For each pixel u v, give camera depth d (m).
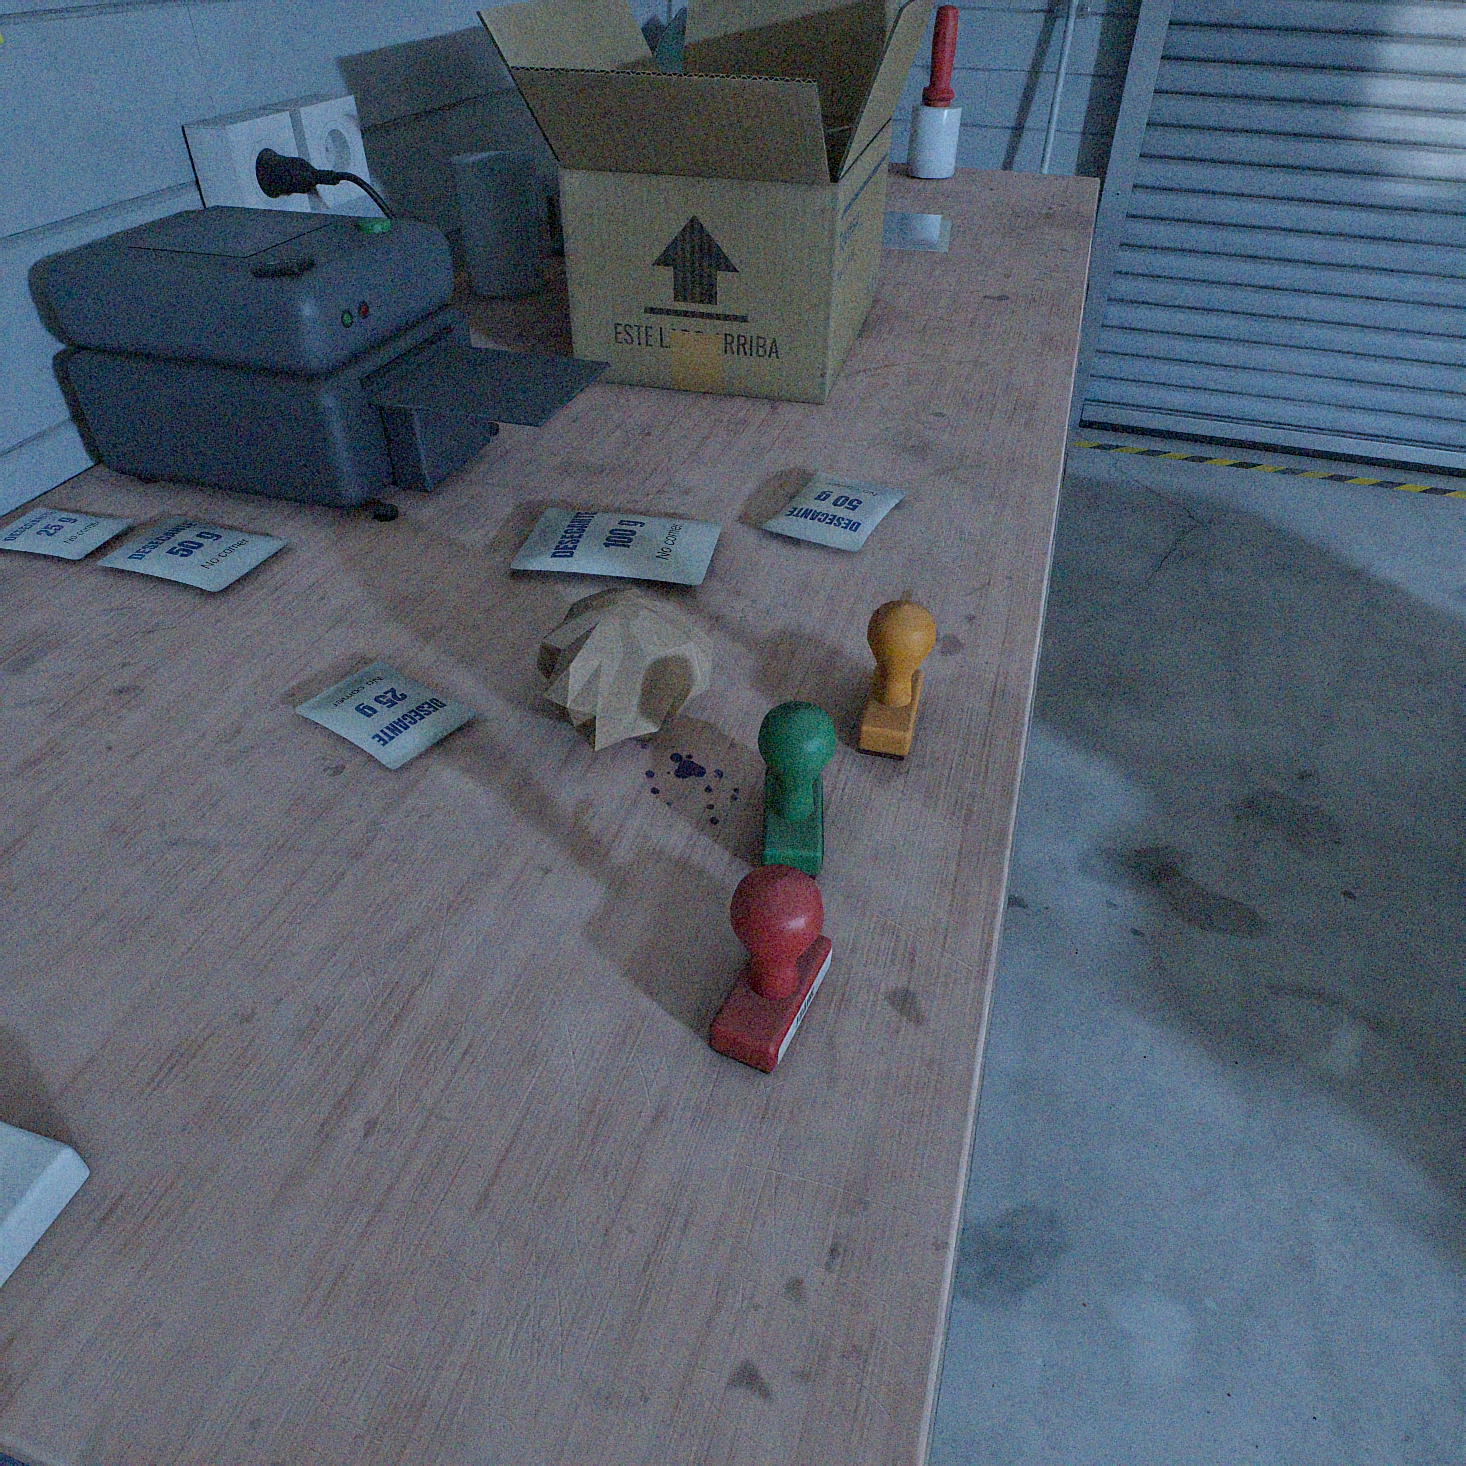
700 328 0.901
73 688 0.585
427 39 1.115
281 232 0.736
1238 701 2.042
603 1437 0.302
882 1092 0.392
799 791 0.469
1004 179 1.691
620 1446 0.300
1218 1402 1.081
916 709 0.548
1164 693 2.061
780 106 0.720
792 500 0.758
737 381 0.924
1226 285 2.768
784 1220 0.353
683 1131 0.379
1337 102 2.450
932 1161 0.370
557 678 0.514
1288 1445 1.050
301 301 0.648
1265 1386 1.093
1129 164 2.628
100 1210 0.352
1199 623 2.262
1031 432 0.879
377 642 0.623
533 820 0.505
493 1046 0.406
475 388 0.731
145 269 0.674
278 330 0.657
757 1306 0.331
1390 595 2.365
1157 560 2.477
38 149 0.722
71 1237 0.345
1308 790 1.839
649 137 0.782
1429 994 1.494
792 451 0.843
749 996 0.401
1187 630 2.240
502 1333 0.324
